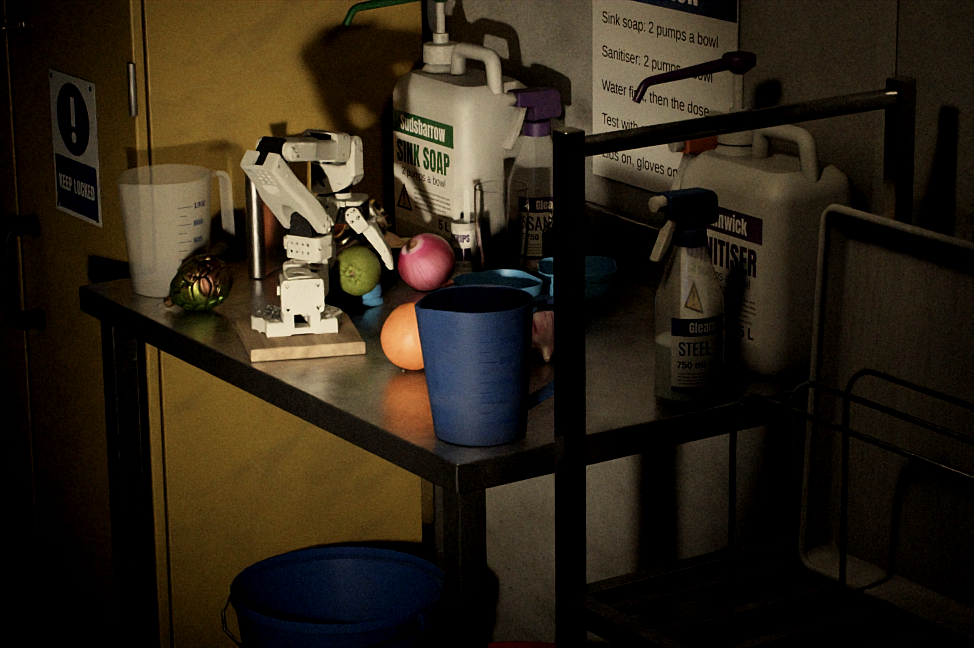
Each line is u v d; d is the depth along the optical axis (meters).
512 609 4.116
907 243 2.919
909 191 3.133
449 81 3.781
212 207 3.882
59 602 4.272
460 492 3.005
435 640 3.768
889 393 2.965
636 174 3.679
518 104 3.684
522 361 3.042
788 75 3.396
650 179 3.655
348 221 3.505
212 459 3.972
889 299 2.950
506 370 3.028
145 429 3.923
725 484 3.635
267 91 3.890
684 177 3.337
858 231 2.980
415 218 3.855
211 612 4.028
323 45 3.922
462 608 3.070
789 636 2.888
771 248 3.229
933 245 2.885
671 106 3.592
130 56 3.773
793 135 3.241
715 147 3.431
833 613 3.493
